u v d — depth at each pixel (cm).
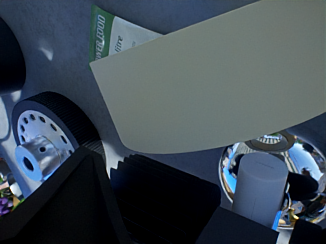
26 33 30.1
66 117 28.8
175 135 9.5
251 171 13.7
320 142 17.5
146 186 15.3
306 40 8.3
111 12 23.1
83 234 9.3
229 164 19.7
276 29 8.0
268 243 13.0
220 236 13.3
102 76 10.9
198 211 14.7
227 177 20.2
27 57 31.8
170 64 8.6
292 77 8.4
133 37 21.9
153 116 9.7
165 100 9.2
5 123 41.3
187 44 8.2
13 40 31.1
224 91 8.5
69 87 30.0
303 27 8.2
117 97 10.6
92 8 23.3
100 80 11.3
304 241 12.4
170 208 14.9
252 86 8.4
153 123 9.8
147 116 9.8
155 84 9.1
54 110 28.9
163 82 8.9
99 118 29.4
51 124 30.0
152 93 9.3
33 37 29.8
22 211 7.5
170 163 26.5
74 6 24.9
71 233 9.1
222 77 8.3
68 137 28.9
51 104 29.5
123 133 11.7
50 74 30.8
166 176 16.0
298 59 8.3
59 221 9.2
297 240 12.3
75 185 10.7
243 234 13.5
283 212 18.2
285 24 8.0
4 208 185.3
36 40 29.7
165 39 8.4
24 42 30.9
